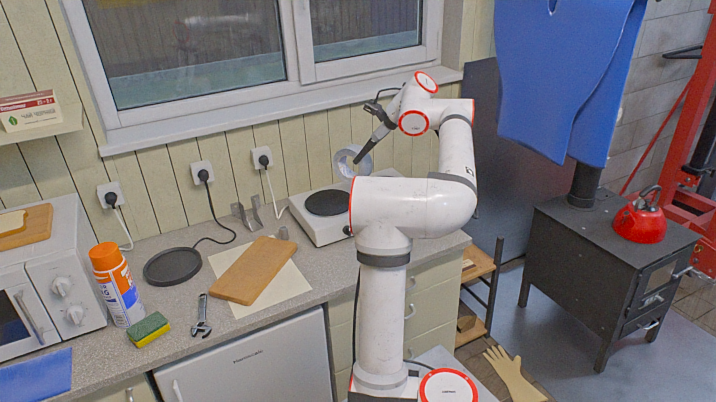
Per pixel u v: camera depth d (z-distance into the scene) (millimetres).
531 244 2278
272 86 1775
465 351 2256
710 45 2452
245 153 1710
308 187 1906
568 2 1518
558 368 2147
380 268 872
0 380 1143
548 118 1718
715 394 1999
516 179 2461
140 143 1492
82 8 1393
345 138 1884
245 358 1356
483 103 2109
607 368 2136
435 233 845
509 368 2147
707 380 2059
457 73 1976
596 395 2019
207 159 1650
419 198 831
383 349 902
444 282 1669
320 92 1834
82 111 1340
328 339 1548
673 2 2471
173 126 1584
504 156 2335
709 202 2953
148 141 1501
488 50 2028
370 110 1339
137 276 1485
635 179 3100
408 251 876
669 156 2803
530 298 2545
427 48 1999
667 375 2090
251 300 1342
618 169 2946
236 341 1319
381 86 1866
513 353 2231
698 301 2475
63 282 1151
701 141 2624
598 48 1467
